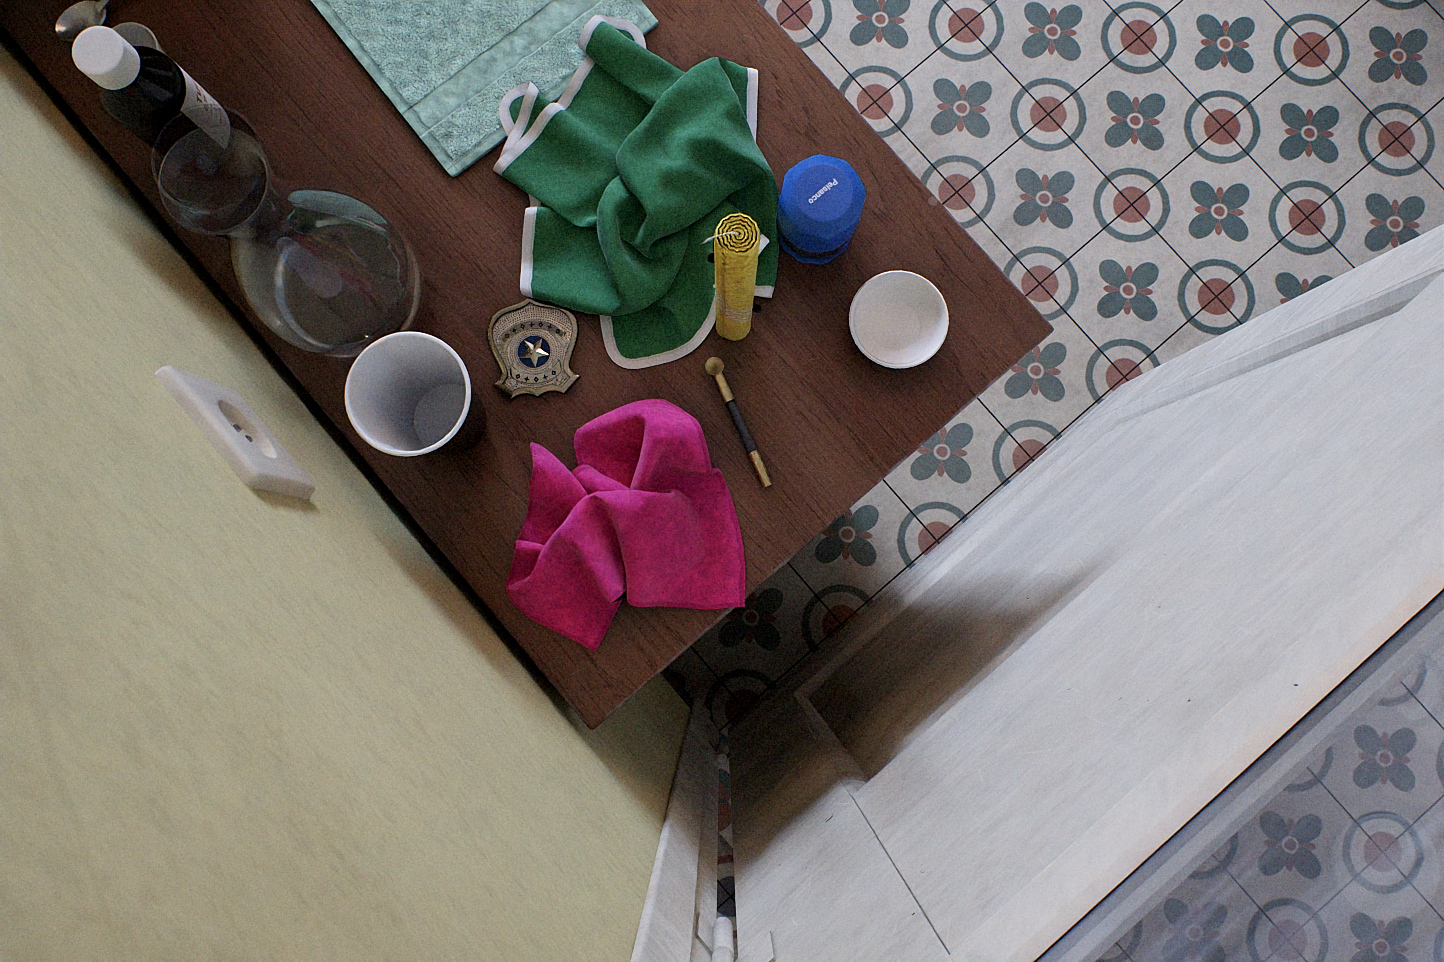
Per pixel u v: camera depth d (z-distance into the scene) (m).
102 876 0.235
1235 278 1.674
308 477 0.636
